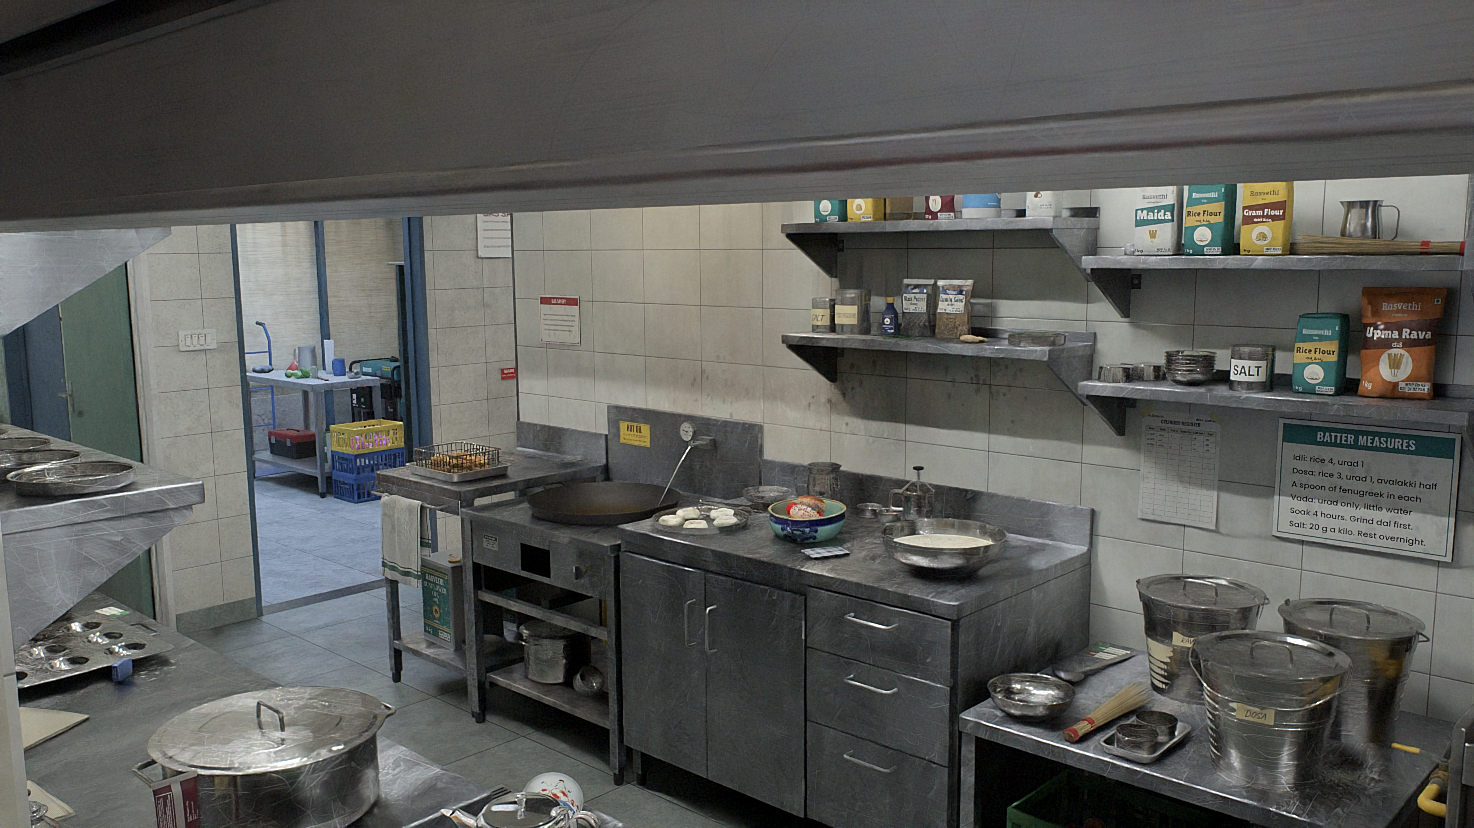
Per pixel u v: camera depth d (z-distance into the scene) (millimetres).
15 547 1420
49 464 1586
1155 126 152
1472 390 2695
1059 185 240
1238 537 3109
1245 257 2769
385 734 4294
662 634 3626
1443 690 2820
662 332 4499
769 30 240
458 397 6375
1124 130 155
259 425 9412
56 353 6733
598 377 4781
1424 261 2520
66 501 1451
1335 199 2860
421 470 4559
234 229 5421
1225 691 2434
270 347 9399
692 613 3524
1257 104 144
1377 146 146
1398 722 2760
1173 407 3188
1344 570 2941
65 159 510
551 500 4369
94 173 490
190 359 5333
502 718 4430
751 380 4217
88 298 5562
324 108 360
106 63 469
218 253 5379
